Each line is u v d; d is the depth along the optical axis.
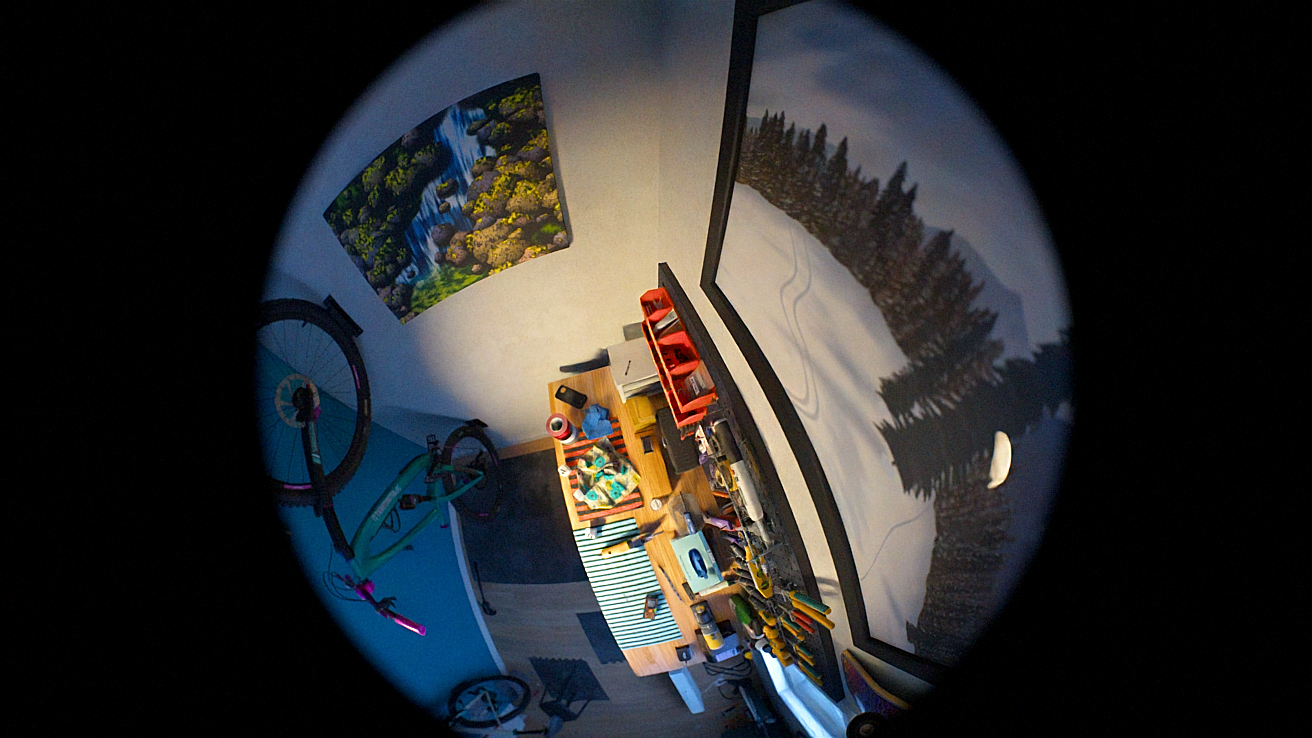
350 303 0.263
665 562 0.706
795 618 0.264
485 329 0.786
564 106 0.272
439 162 0.209
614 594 0.618
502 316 0.780
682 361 0.671
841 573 0.192
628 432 0.982
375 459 0.660
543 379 1.226
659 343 0.656
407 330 0.549
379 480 0.633
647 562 0.703
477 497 1.503
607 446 0.939
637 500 0.833
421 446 1.257
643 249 0.787
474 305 0.672
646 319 0.733
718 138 0.252
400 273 0.360
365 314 0.348
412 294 0.445
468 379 0.964
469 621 0.672
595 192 0.541
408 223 0.273
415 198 0.236
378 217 0.179
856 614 0.133
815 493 0.268
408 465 0.571
